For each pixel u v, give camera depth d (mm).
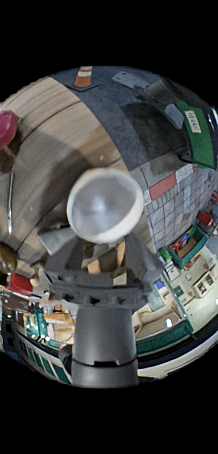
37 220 163
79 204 160
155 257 82
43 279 303
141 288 60
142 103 324
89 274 65
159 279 5611
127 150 726
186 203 1449
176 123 78
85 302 51
